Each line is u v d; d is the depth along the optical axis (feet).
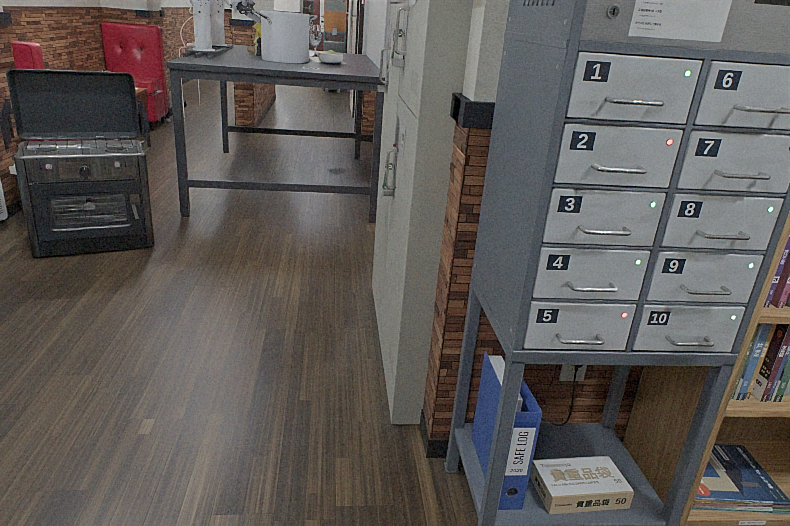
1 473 5.000
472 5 4.433
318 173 14.695
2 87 10.059
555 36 3.104
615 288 3.428
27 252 9.080
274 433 5.693
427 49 4.524
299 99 25.940
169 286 8.386
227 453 5.397
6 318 7.272
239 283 8.644
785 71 3.104
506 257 3.816
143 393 6.112
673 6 2.924
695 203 3.355
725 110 3.155
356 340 7.404
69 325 7.228
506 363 3.751
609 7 2.890
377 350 7.224
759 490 4.988
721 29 2.992
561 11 3.035
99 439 5.448
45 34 14.246
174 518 4.693
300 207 12.113
